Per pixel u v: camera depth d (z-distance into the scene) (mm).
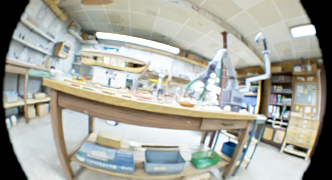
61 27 1166
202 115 538
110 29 2382
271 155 911
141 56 2923
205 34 2064
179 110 501
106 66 669
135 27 2278
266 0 441
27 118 375
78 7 1161
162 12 1625
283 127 1216
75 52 2204
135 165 680
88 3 859
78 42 2184
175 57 3077
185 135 2198
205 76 569
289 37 629
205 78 559
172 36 2514
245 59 2496
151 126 515
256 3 636
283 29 629
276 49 1249
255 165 825
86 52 581
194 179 707
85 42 2318
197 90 878
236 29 1482
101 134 870
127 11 1631
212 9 1238
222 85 1449
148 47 2744
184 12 1294
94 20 1838
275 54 1437
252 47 1674
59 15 832
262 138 1675
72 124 1236
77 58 2240
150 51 2940
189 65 3328
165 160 820
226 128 643
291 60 1077
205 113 543
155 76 3010
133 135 1707
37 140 360
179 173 664
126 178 675
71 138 886
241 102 782
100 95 404
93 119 1001
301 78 754
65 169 330
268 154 992
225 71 1443
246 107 2704
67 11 1071
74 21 1553
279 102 1428
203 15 1282
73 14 1337
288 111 1168
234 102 786
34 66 548
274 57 1559
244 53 2207
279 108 1497
